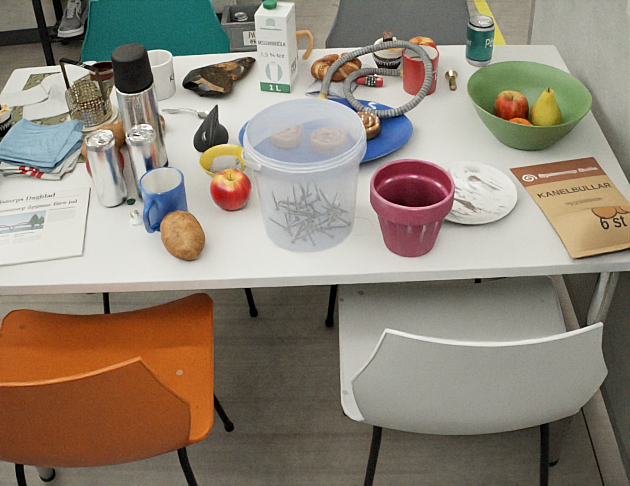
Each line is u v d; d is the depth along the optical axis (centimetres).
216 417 199.5
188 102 175.7
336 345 216.7
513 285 166.7
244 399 203.7
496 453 188.1
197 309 163.1
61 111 174.5
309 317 224.9
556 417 133.0
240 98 176.0
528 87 166.2
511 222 141.1
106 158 140.4
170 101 176.4
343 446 191.8
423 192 137.3
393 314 162.1
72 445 122.5
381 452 190.0
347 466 187.4
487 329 158.9
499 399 123.0
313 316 225.1
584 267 133.0
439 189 134.4
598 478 180.7
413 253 134.0
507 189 146.3
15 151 160.0
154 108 146.6
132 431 122.4
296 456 190.0
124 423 120.1
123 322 163.6
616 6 167.7
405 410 127.3
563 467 183.8
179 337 158.4
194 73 176.6
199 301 165.0
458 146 159.3
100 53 213.7
